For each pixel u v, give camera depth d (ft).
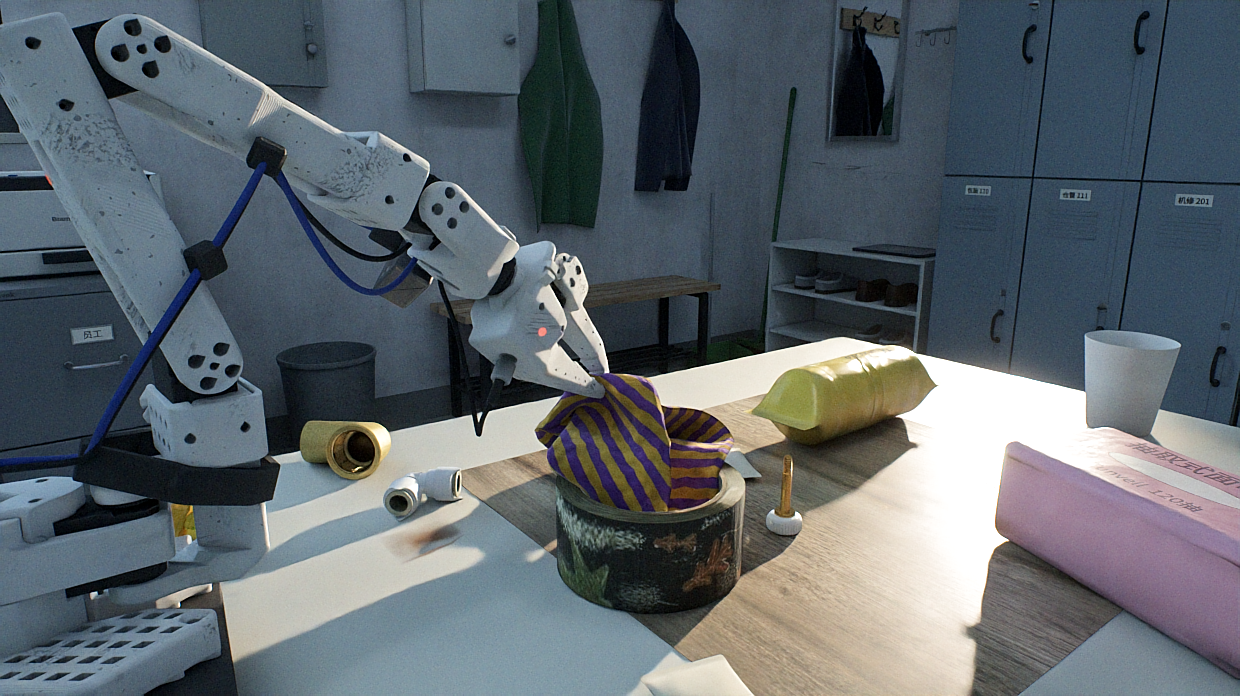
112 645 0.959
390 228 1.154
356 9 8.353
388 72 8.683
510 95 9.312
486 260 1.244
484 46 8.779
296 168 1.031
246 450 1.043
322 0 8.134
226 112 0.943
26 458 0.962
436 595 1.451
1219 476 1.436
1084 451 1.554
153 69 0.904
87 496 1.038
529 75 9.573
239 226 8.073
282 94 8.078
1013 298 8.023
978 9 7.901
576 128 10.124
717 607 1.413
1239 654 1.186
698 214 11.840
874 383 2.222
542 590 1.470
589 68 10.218
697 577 1.393
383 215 1.123
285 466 2.043
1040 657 1.270
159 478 0.989
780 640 1.316
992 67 7.870
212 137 1.057
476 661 1.262
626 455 1.478
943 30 9.564
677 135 10.647
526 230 10.116
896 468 2.040
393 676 1.224
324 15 8.174
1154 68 6.732
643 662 1.262
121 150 0.891
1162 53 6.668
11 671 0.906
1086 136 7.251
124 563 0.993
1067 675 1.228
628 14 10.418
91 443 0.950
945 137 9.877
